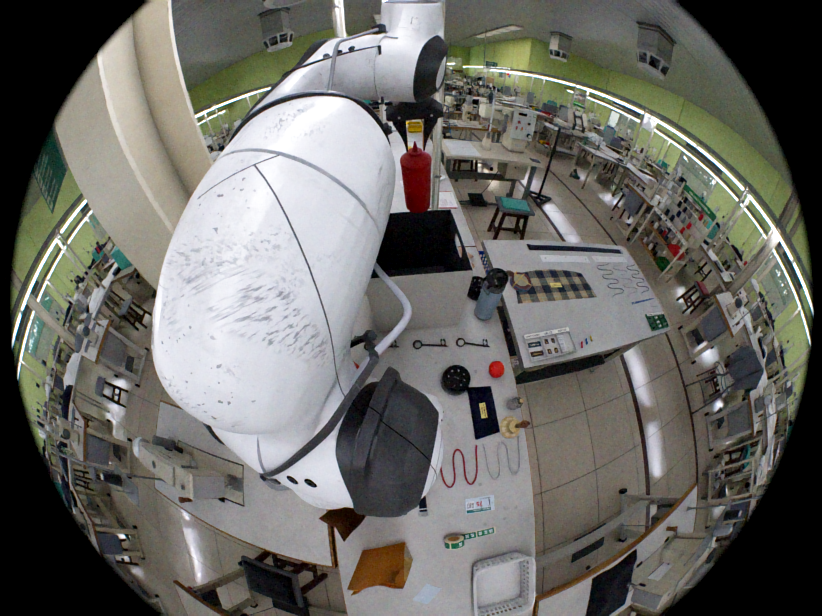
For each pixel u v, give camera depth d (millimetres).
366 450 90
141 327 1773
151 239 239
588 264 1062
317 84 162
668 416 1085
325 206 74
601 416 1262
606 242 2389
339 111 79
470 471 621
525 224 2039
